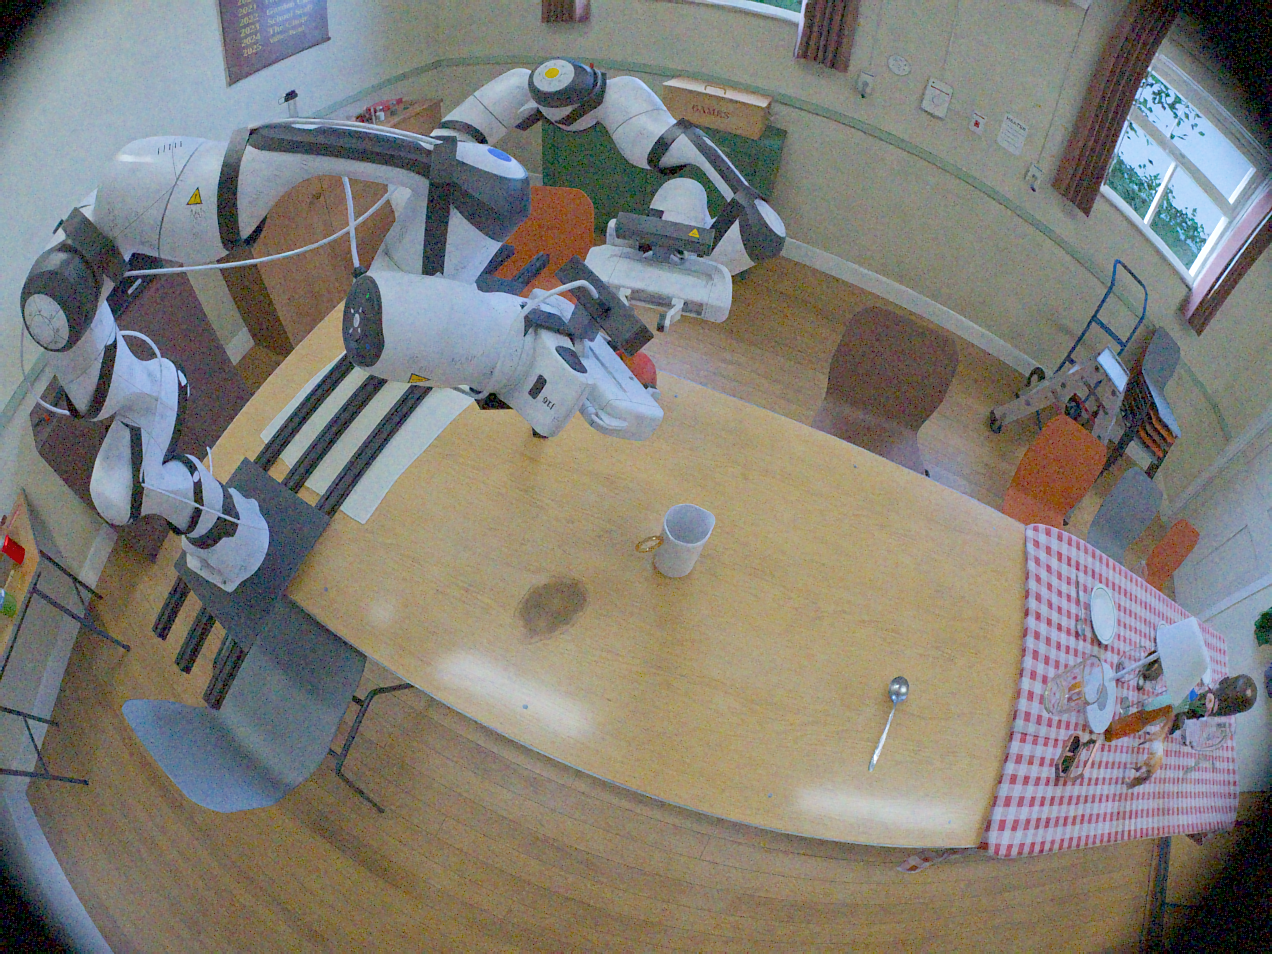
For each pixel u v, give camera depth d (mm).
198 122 1041
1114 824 366
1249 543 747
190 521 530
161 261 1064
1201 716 361
